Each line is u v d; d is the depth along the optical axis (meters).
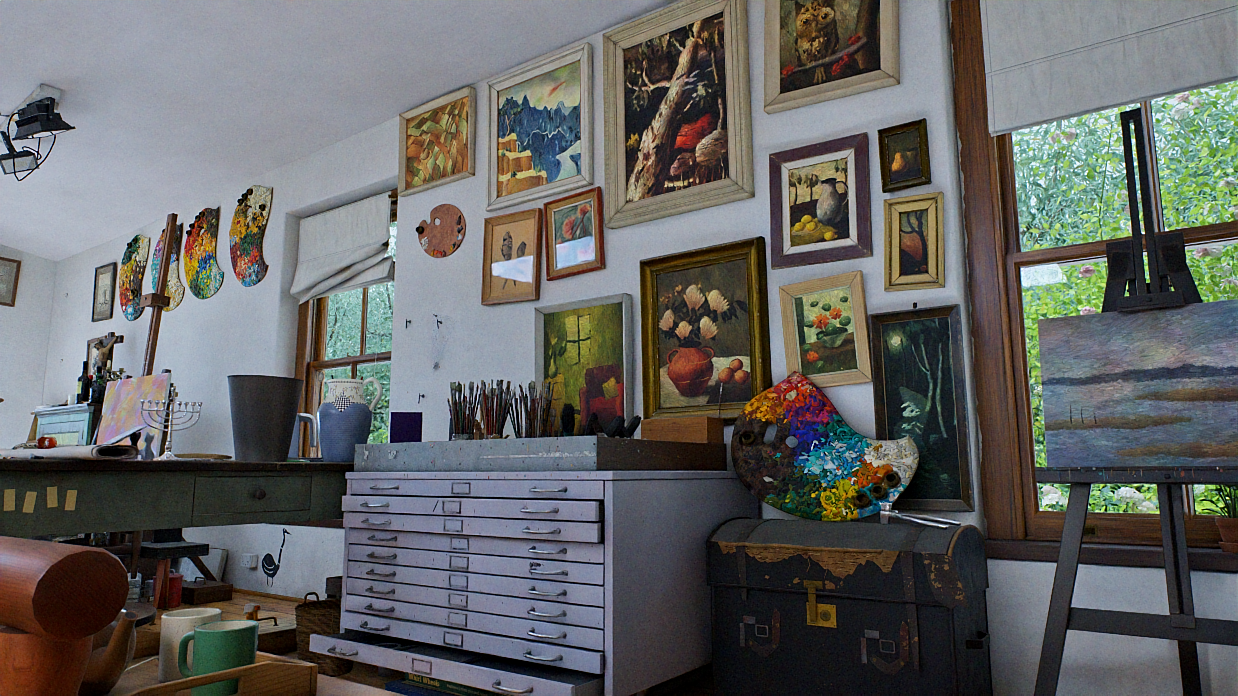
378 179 4.495
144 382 4.793
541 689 2.031
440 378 3.991
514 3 3.421
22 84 4.126
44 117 4.133
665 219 3.298
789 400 2.780
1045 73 2.560
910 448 2.505
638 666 2.168
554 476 2.258
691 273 3.147
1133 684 2.185
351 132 4.660
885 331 2.682
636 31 3.433
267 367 4.935
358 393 2.973
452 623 2.428
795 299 2.889
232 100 4.297
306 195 4.909
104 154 5.022
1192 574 2.137
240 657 1.029
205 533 5.131
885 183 2.744
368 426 2.971
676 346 3.155
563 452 2.283
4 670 0.503
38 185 5.549
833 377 2.767
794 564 2.243
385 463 2.740
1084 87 2.481
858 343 2.726
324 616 2.801
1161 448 1.907
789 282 2.936
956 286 2.587
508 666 2.303
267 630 3.192
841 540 2.204
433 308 4.085
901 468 2.483
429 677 2.473
